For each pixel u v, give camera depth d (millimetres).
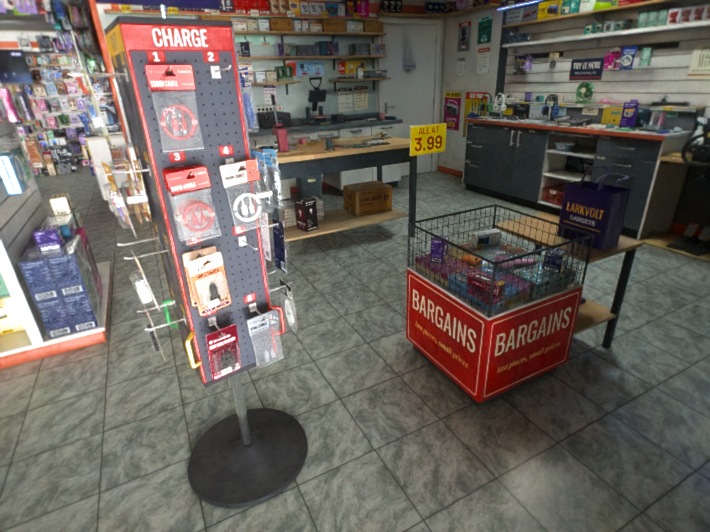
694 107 3298
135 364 2254
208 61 1024
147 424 1849
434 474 1563
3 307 2350
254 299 1317
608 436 1695
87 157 8398
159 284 3159
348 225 3606
